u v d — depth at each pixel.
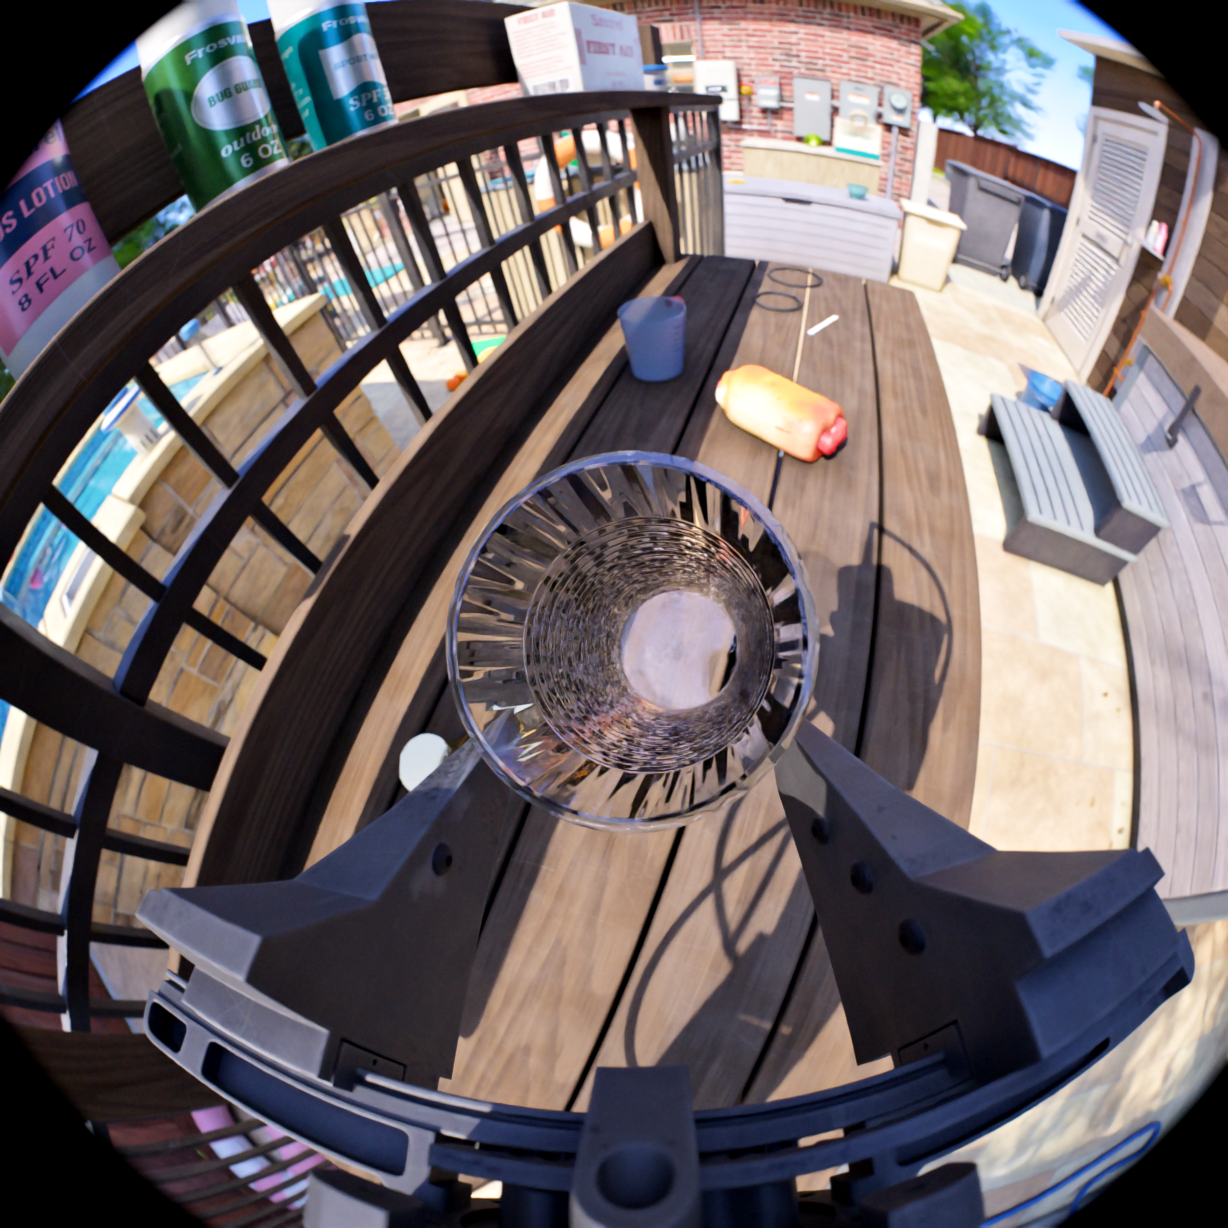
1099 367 1.647
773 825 0.293
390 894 0.053
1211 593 0.621
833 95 2.309
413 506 0.399
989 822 0.954
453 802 0.074
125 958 0.780
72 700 0.150
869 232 2.208
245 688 1.140
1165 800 0.658
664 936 0.263
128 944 0.160
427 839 0.065
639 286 0.715
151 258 0.056
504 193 1.593
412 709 0.366
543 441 0.511
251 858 0.262
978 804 0.988
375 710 0.369
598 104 0.218
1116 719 0.982
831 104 2.417
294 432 0.324
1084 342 1.787
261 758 0.276
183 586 0.253
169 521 0.895
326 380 0.339
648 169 0.593
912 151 2.515
